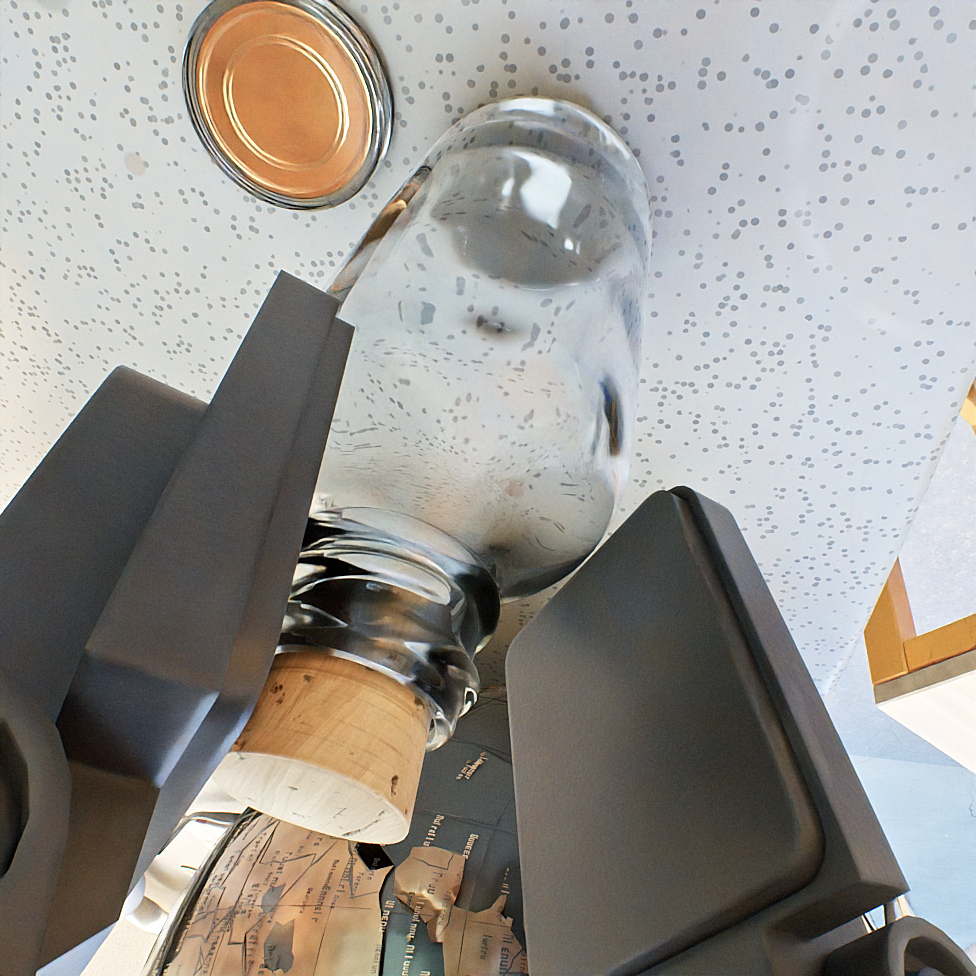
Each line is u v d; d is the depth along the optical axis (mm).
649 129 107
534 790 67
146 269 146
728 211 113
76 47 116
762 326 126
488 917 119
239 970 125
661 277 123
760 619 56
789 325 124
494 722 165
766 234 114
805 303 121
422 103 111
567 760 65
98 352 167
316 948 121
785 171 107
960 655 419
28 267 153
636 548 69
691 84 101
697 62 99
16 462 207
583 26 99
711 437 145
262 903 134
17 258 152
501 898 121
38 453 201
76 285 154
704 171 109
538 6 98
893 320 119
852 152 102
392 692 51
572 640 72
